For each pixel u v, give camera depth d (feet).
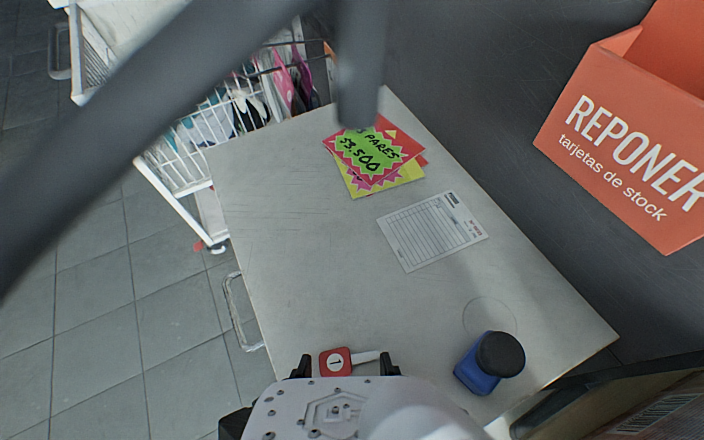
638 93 0.545
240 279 4.307
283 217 1.225
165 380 3.670
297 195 1.279
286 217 1.224
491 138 1.092
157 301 4.191
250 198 1.282
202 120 3.073
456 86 1.147
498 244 1.121
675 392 1.196
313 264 1.113
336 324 0.999
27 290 4.364
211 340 3.889
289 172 1.347
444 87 1.211
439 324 0.984
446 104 1.243
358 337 0.974
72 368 3.794
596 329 0.954
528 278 1.049
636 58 0.630
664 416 1.051
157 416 3.480
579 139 0.671
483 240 1.132
